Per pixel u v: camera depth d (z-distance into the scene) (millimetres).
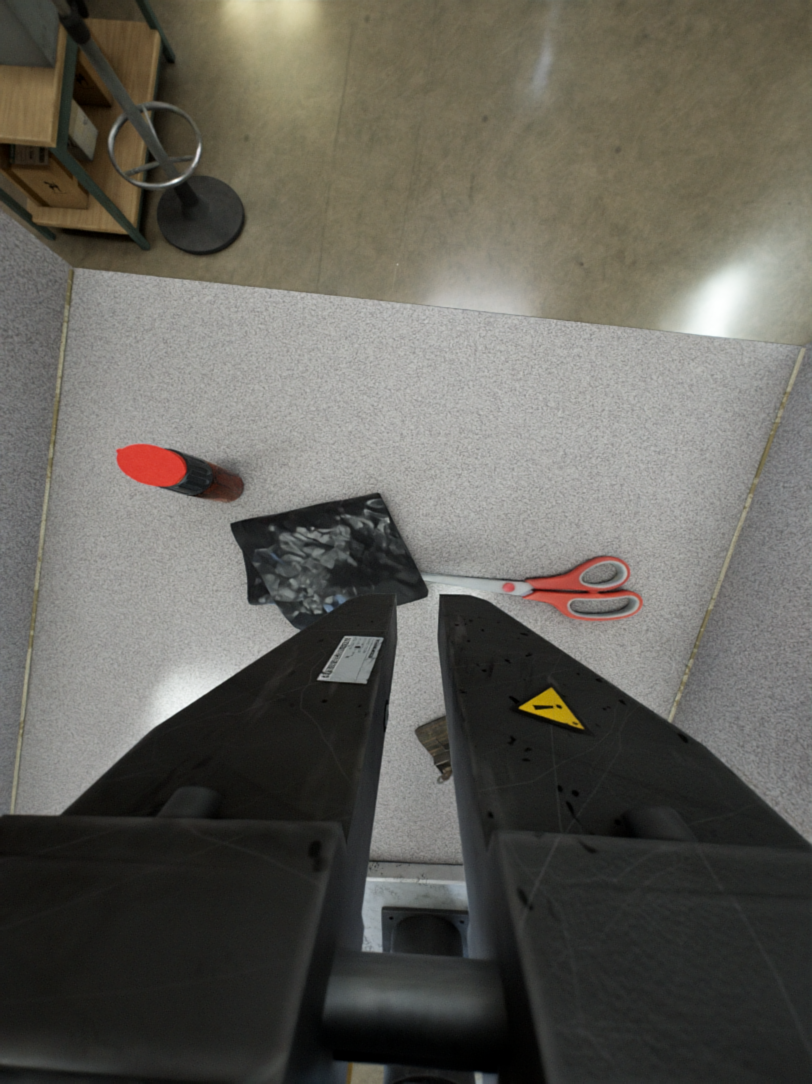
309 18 1035
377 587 262
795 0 956
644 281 1056
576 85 1011
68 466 282
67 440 280
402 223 1080
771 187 1008
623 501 258
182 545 283
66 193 1020
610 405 251
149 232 1130
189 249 1113
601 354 248
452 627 74
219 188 1082
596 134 1021
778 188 1007
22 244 233
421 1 1012
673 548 259
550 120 1025
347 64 1042
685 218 1030
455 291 1092
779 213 1014
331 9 1029
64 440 280
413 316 253
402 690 285
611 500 258
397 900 287
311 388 263
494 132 1037
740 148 1002
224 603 286
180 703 299
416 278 1095
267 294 258
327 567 265
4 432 248
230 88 1069
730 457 250
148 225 1128
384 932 287
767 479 242
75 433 278
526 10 998
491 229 1066
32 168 961
